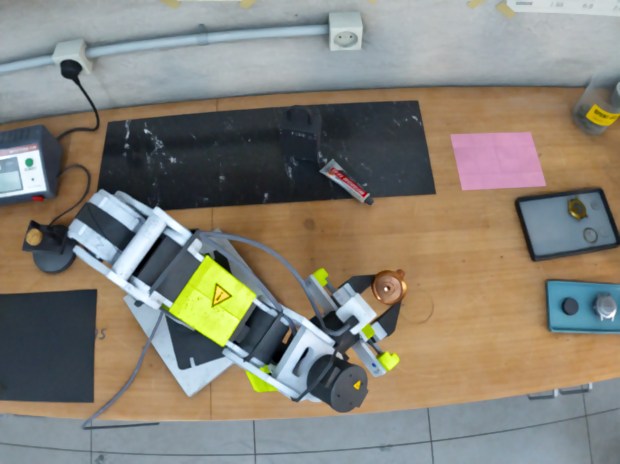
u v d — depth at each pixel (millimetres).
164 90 914
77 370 726
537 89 946
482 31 807
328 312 616
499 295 773
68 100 905
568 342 738
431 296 775
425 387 717
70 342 744
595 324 744
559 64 893
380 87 956
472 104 928
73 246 799
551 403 1492
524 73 922
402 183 854
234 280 468
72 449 1442
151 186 857
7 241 820
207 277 447
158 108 932
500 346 740
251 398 714
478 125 908
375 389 718
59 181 869
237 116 916
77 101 912
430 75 925
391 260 801
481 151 884
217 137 897
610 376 712
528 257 799
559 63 890
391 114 914
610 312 726
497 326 753
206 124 909
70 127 920
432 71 913
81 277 792
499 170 867
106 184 861
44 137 814
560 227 816
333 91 941
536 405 1492
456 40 829
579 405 1484
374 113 915
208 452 1452
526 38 822
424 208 838
